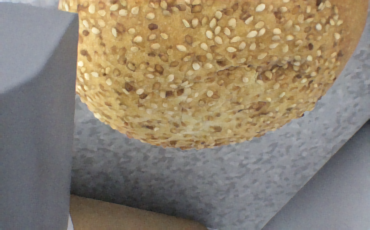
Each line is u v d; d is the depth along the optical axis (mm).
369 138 212
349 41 132
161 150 194
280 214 252
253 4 113
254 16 114
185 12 113
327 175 229
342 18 125
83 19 121
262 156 205
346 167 220
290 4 115
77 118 176
